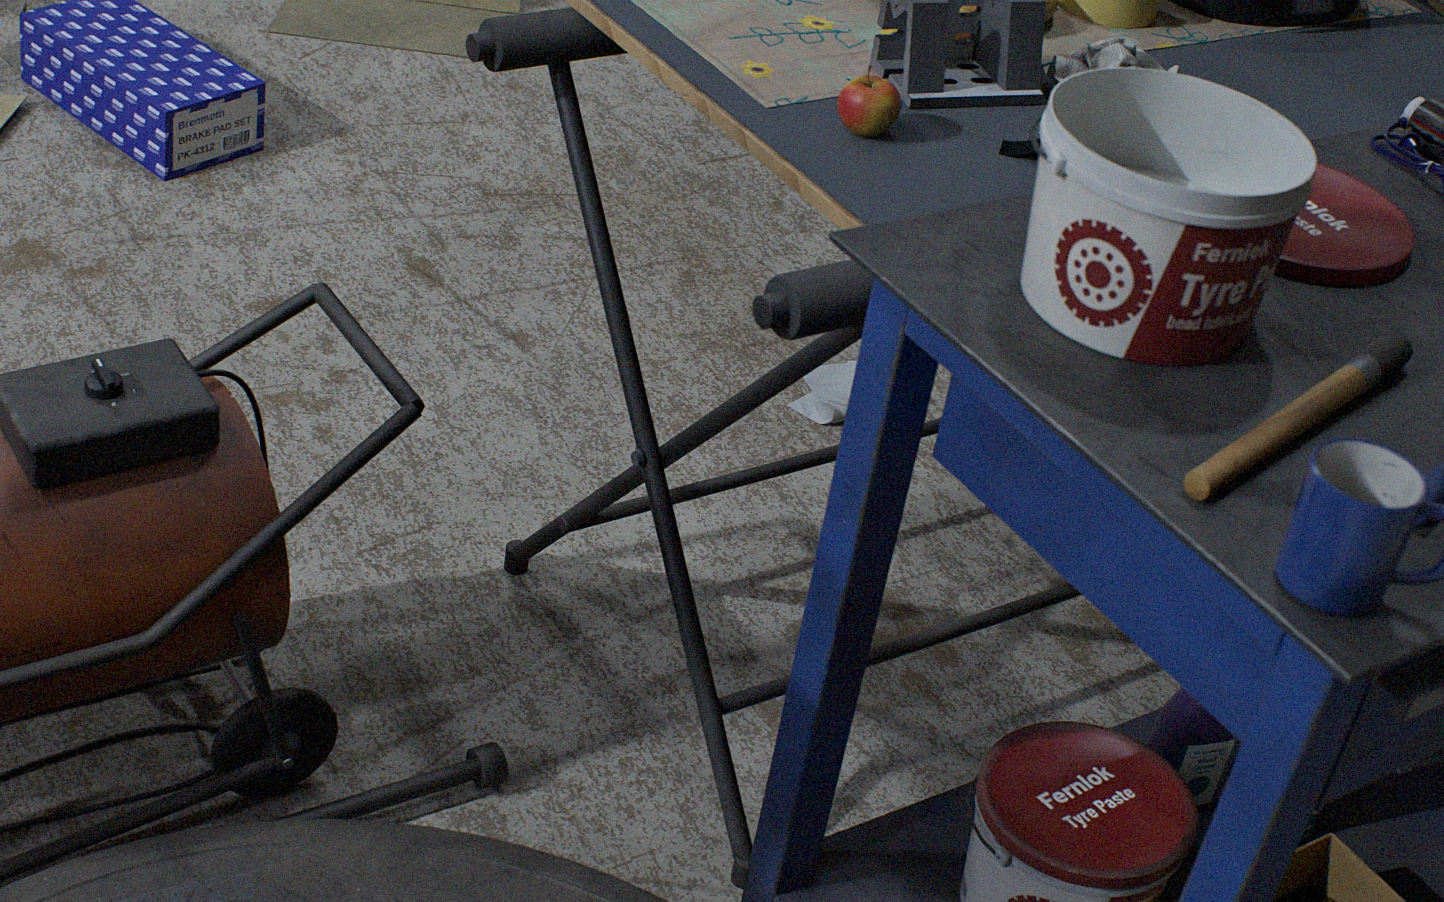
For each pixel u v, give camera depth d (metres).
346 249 3.346
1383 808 2.343
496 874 1.887
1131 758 2.119
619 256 3.439
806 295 1.864
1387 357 1.649
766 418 3.111
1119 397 1.593
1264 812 1.488
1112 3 2.372
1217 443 1.559
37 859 2.174
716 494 2.941
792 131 2.056
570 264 3.398
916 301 1.669
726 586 2.778
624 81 3.976
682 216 3.575
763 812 2.104
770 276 3.450
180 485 2.115
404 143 3.662
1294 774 1.458
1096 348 1.642
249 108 3.508
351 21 4.038
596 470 2.950
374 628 2.616
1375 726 1.489
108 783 2.334
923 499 2.996
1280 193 1.557
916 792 2.503
